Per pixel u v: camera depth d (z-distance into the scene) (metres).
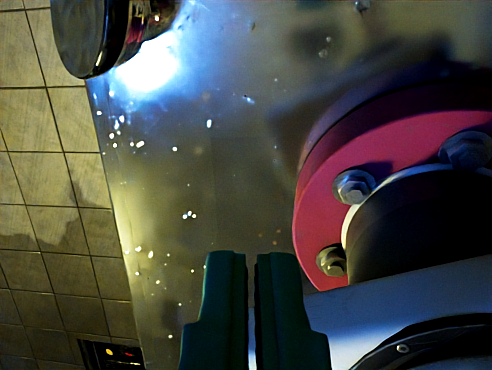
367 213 0.286
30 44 1.295
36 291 1.849
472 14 0.280
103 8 0.262
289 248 0.398
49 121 1.407
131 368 2.031
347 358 0.196
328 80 0.319
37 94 1.370
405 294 0.196
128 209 0.424
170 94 0.355
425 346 0.180
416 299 0.191
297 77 0.323
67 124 1.396
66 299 1.823
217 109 0.350
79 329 1.899
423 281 0.197
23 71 1.345
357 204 0.299
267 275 0.124
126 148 0.390
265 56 0.322
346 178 0.297
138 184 0.406
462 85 0.291
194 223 0.412
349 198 0.293
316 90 0.324
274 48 0.317
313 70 0.318
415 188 0.271
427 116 0.269
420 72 0.302
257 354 0.107
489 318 0.170
